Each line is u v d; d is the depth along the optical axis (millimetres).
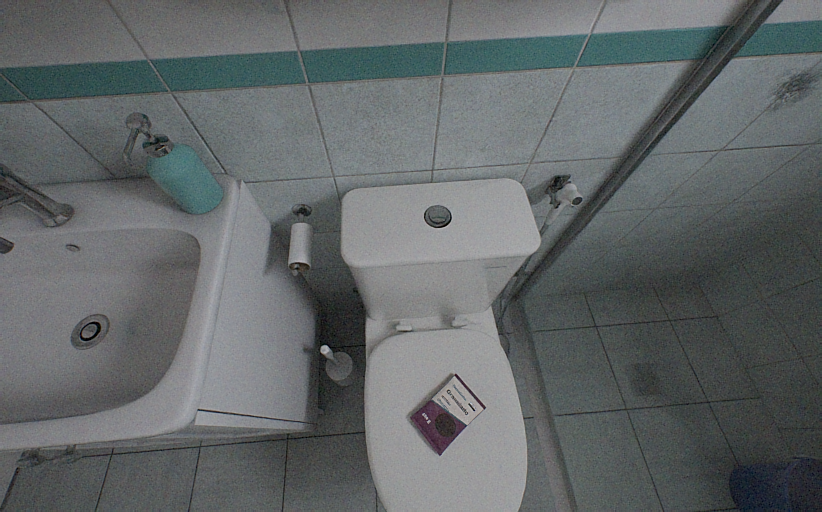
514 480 716
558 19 437
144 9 392
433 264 628
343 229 633
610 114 582
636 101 562
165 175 493
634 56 491
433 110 546
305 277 1059
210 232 559
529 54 476
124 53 433
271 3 362
